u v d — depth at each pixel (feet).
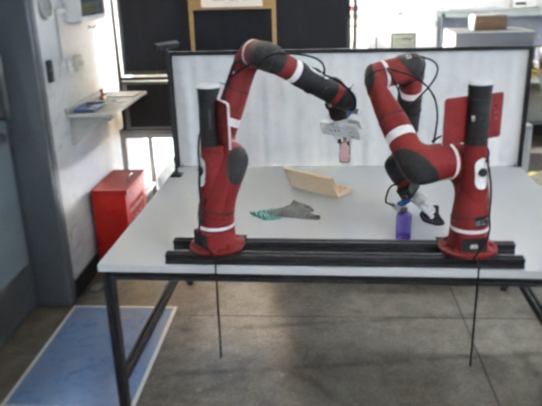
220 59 11.034
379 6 21.834
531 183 10.257
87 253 12.599
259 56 7.386
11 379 9.611
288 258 7.552
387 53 10.740
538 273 7.279
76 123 11.751
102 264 7.780
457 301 11.498
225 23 13.403
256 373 9.582
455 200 7.375
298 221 8.958
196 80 11.198
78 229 12.133
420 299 11.606
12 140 10.706
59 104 11.263
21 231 11.128
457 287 12.007
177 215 9.321
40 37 10.504
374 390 9.112
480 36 13.097
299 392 9.116
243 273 7.631
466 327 10.688
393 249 7.842
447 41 13.975
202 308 11.516
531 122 22.635
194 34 13.506
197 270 7.675
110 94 13.314
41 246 11.344
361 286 12.154
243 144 11.514
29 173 10.886
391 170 8.401
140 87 13.945
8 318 10.648
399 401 8.862
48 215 11.128
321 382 9.325
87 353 10.204
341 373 9.522
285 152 11.475
